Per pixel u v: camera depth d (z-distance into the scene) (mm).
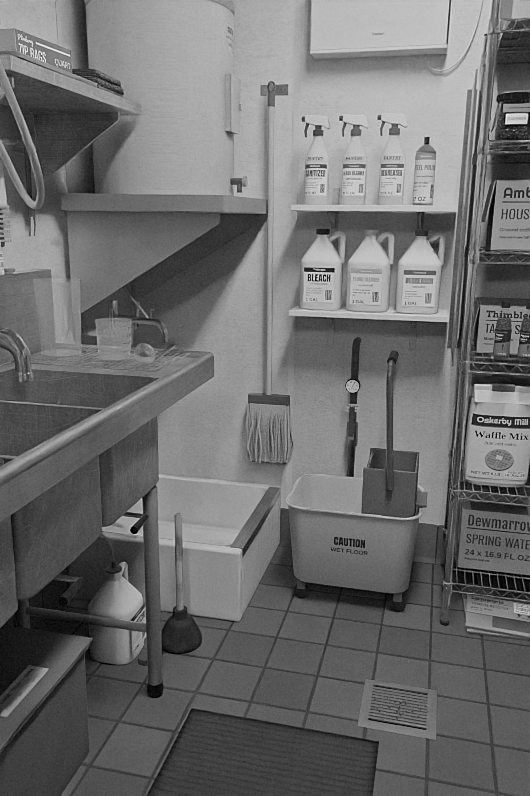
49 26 2115
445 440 2641
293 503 2477
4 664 1599
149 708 1920
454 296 2506
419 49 2278
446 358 2568
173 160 2145
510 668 2112
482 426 2211
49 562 1318
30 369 1324
